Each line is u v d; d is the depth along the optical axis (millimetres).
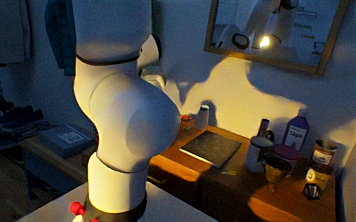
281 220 717
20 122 1781
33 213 585
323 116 945
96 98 367
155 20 1221
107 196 427
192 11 1108
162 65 1271
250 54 1005
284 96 1001
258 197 733
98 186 424
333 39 844
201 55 1143
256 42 990
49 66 1787
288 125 934
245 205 767
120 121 320
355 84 865
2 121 1794
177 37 1183
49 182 1442
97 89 374
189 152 908
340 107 908
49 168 1395
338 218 785
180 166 847
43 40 1742
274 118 1046
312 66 901
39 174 1482
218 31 1059
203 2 1071
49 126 1804
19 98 2146
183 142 995
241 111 1115
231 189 764
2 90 2275
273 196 747
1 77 2217
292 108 997
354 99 878
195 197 866
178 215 640
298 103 980
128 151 334
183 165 842
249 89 1069
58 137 1455
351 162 866
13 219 1498
